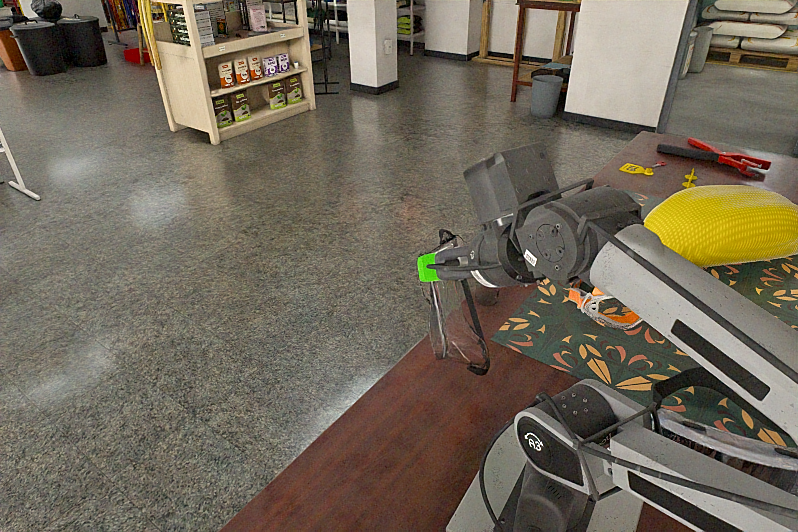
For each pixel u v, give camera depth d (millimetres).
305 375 2028
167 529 1523
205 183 3530
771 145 3925
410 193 3349
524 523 515
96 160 3905
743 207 906
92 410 1900
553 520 490
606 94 4197
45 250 2839
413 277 2567
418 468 628
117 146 4143
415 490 604
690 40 5315
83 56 6369
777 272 952
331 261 2700
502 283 509
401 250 2777
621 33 3944
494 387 734
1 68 6473
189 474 1673
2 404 1931
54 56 6107
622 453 420
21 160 3931
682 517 378
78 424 1848
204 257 2752
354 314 2335
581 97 4324
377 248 2798
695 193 956
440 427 678
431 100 5037
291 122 4561
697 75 5640
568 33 5545
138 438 1793
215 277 2596
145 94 5383
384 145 4063
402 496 598
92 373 2056
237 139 4230
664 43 3806
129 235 2960
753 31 5802
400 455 644
